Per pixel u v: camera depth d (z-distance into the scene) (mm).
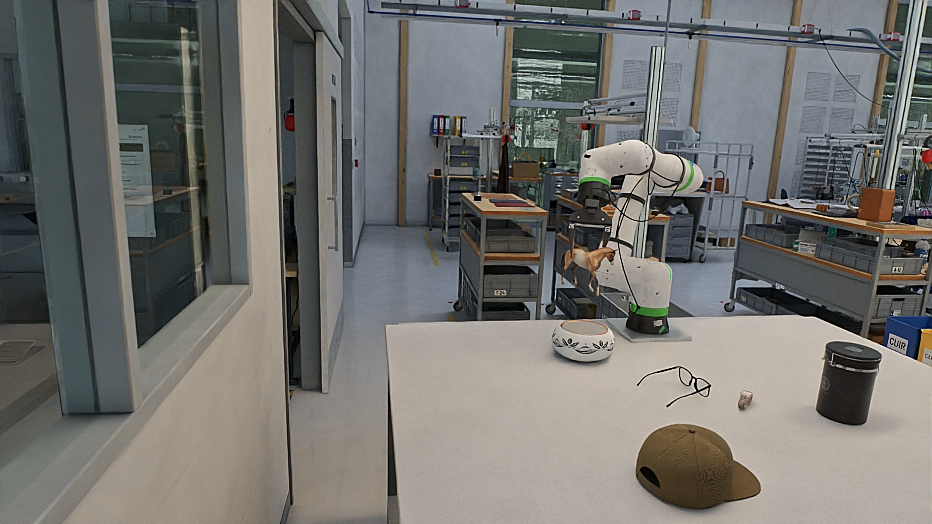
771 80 10437
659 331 2095
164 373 1101
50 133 836
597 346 1795
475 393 1597
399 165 9799
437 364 1787
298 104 3257
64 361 911
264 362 1989
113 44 1475
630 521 1081
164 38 1488
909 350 3742
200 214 1692
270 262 2083
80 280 887
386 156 9830
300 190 3362
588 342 1794
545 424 1438
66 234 870
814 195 10176
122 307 906
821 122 10754
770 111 10564
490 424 1429
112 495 879
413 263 7255
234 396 1597
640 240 3978
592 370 1785
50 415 3184
